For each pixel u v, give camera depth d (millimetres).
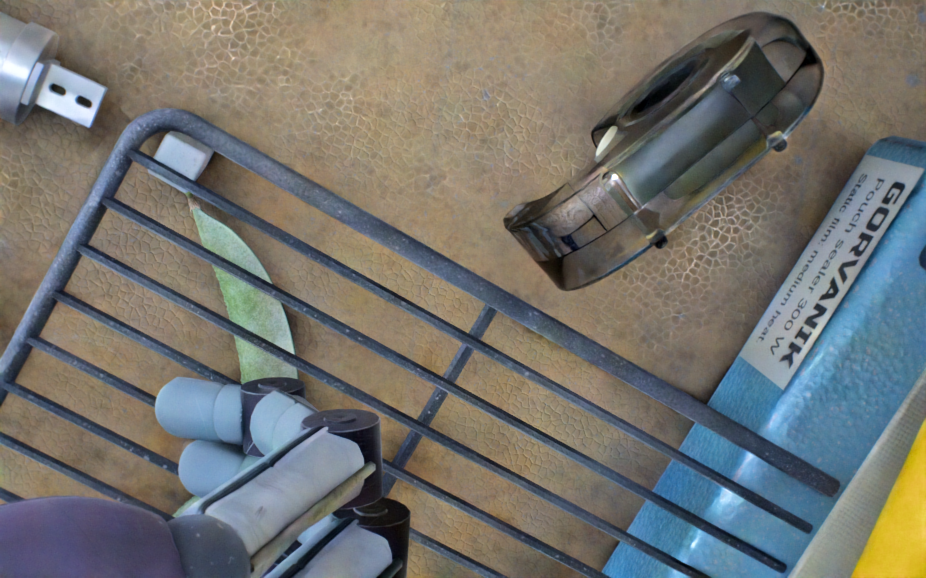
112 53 382
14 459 407
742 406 393
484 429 423
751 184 414
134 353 404
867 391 371
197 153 335
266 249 401
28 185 388
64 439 407
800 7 402
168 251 398
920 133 416
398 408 418
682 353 424
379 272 407
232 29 384
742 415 390
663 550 392
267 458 216
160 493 415
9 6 376
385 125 396
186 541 184
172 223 396
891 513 324
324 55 389
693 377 427
